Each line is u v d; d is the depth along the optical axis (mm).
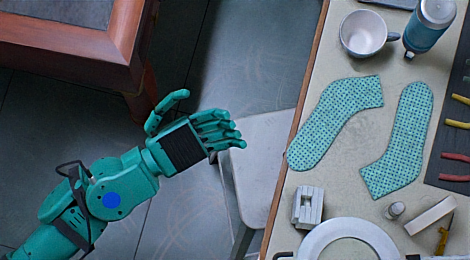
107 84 2101
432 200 1622
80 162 1251
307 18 2648
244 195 1856
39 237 1315
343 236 1167
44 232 1314
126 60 1815
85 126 2564
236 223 2491
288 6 2658
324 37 1703
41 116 2572
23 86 2595
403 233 1606
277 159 1876
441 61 1690
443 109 1663
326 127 1650
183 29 2640
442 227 1597
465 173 1630
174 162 1324
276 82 2597
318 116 1655
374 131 1655
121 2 1848
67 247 1321
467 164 1635
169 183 2521
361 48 1690
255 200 1854
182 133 1309
